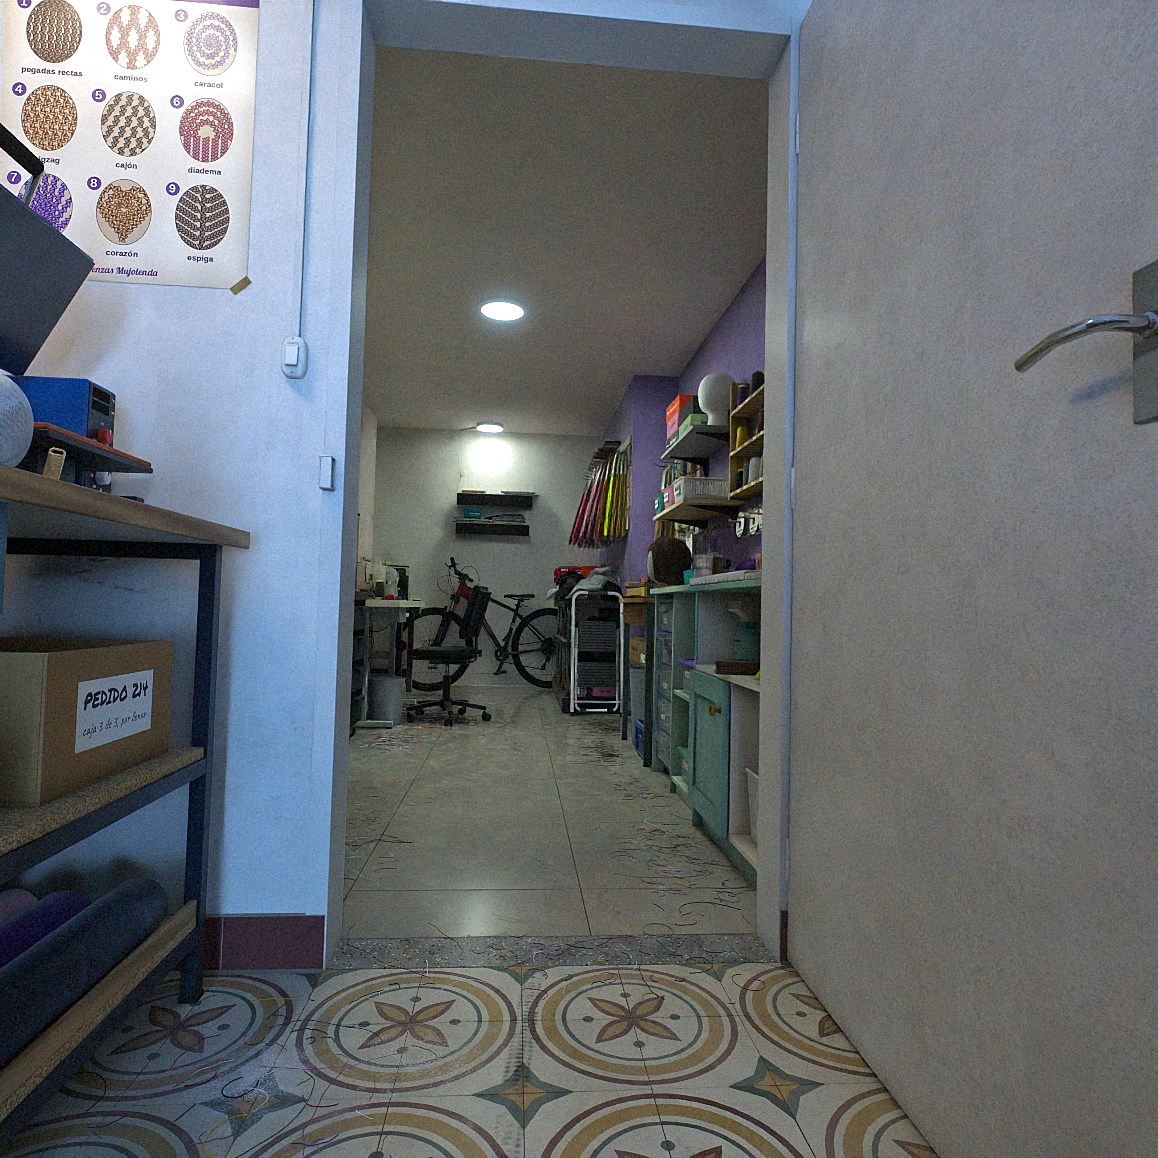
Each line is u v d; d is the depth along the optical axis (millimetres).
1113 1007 726
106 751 1119
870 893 1219
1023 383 883
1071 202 814
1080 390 793
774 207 1739
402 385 5525
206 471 1516
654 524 5089
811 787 1470
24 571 1478
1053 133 845
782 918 1577
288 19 1567
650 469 5102
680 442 3866
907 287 1157
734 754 2158
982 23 984
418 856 2181
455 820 2553
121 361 1510
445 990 1430
